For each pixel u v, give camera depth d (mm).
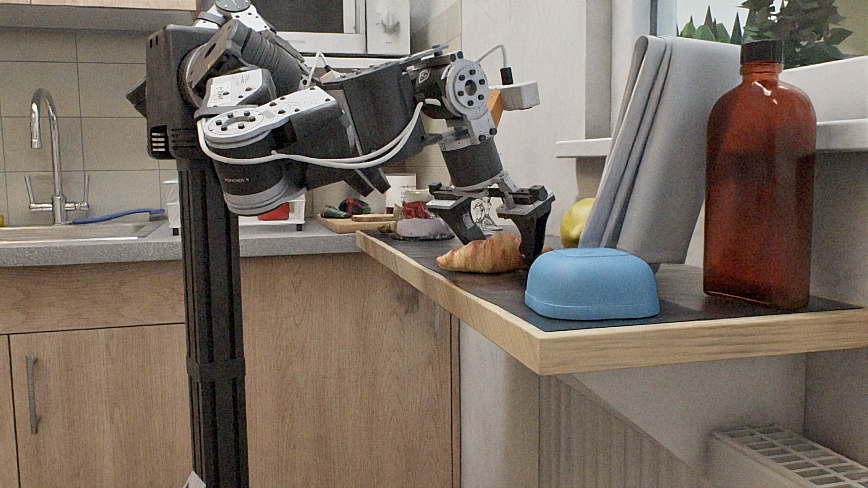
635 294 557
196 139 895
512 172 1391
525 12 1298
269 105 664
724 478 633
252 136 626
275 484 1703
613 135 634
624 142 619
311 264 1673
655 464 753
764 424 667
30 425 1558
